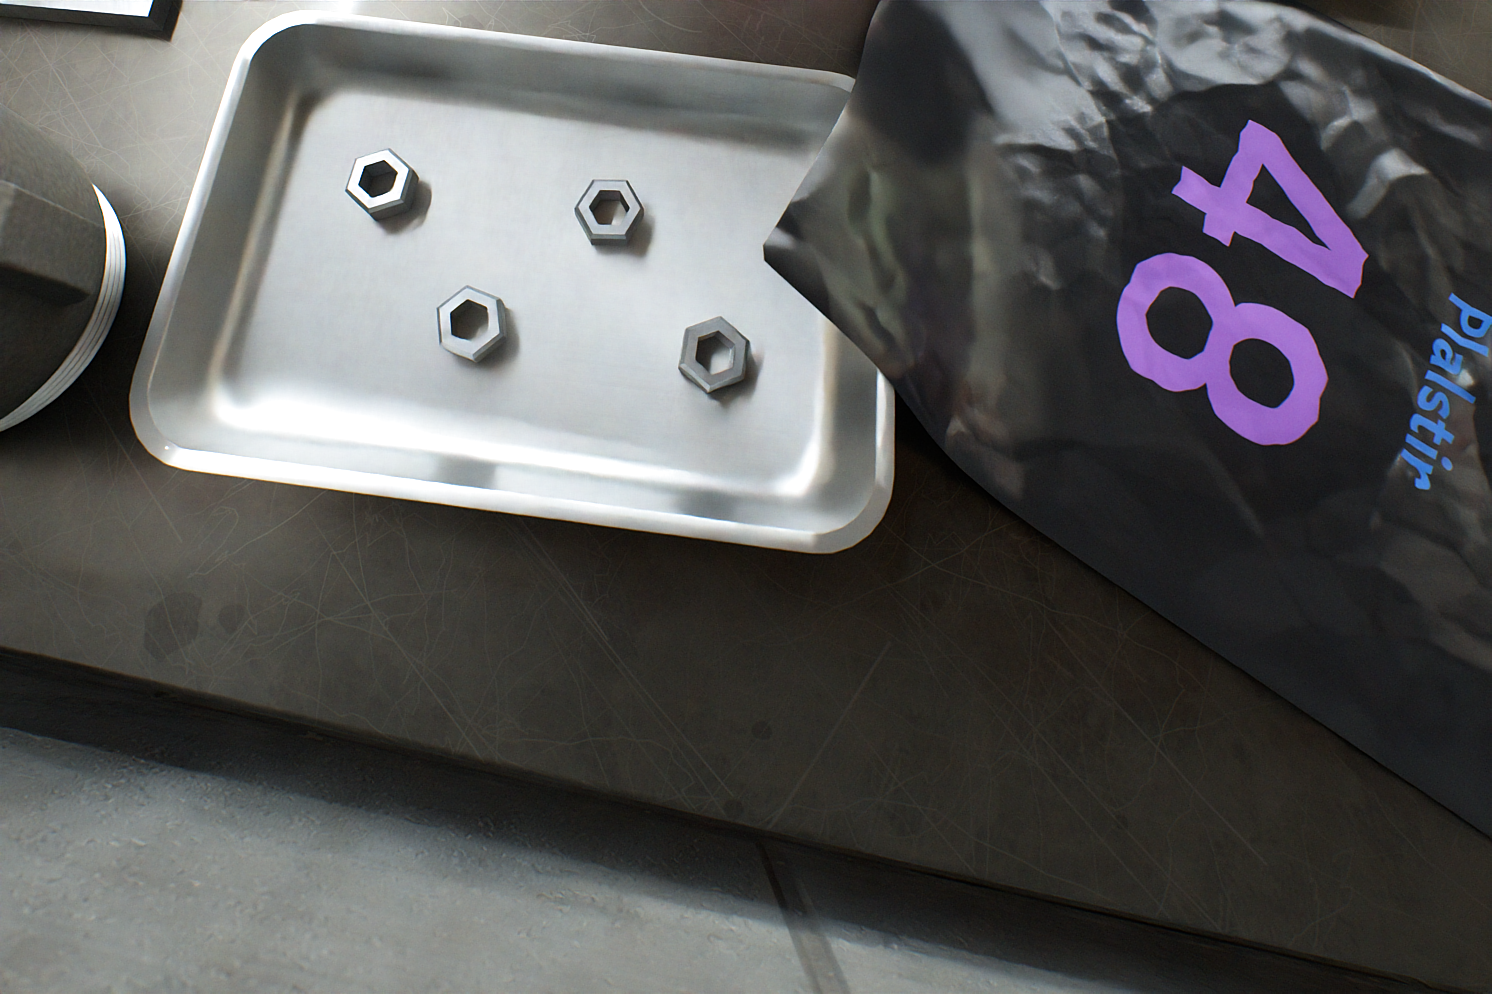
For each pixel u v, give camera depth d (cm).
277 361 27.1
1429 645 25.1
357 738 30.0
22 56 31.1
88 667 24.3
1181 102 31.3
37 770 23.0
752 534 23.2
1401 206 30.0
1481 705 24.6
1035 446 26.7
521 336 27.6
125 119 30.3
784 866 26.8
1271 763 24.0
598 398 26.9
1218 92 31.5
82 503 25.8
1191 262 29.1
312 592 25.1
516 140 30.0
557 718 24.1
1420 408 27.5
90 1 30.8
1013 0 32.7
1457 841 23.5
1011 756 24.0
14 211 20.7
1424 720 24.3
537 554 25.6
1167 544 25.9
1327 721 24.3
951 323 26.9
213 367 26.6
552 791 28.9
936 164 28.4
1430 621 25.3
